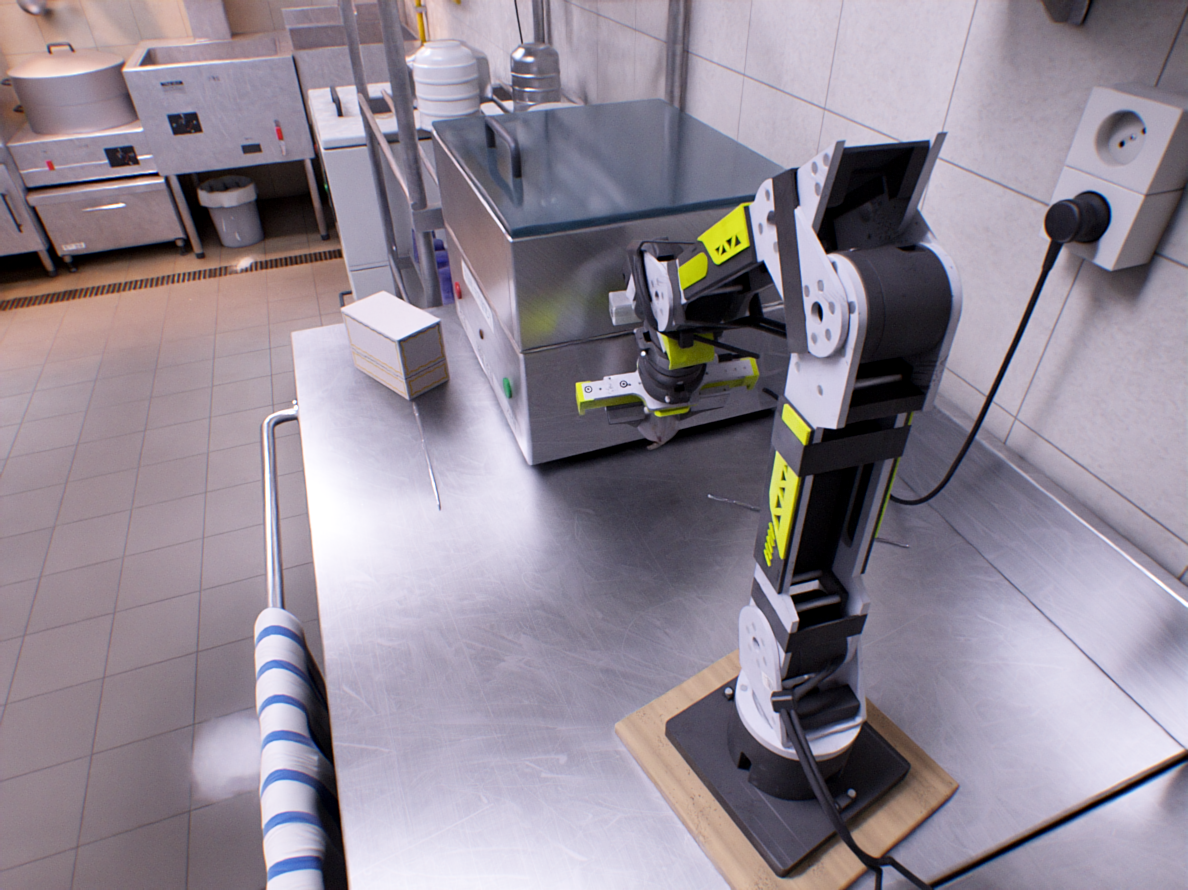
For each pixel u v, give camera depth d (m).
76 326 2.917
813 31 0.886
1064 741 0.624
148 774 1.474
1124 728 0.633
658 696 0.661
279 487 2.159
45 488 2.155
